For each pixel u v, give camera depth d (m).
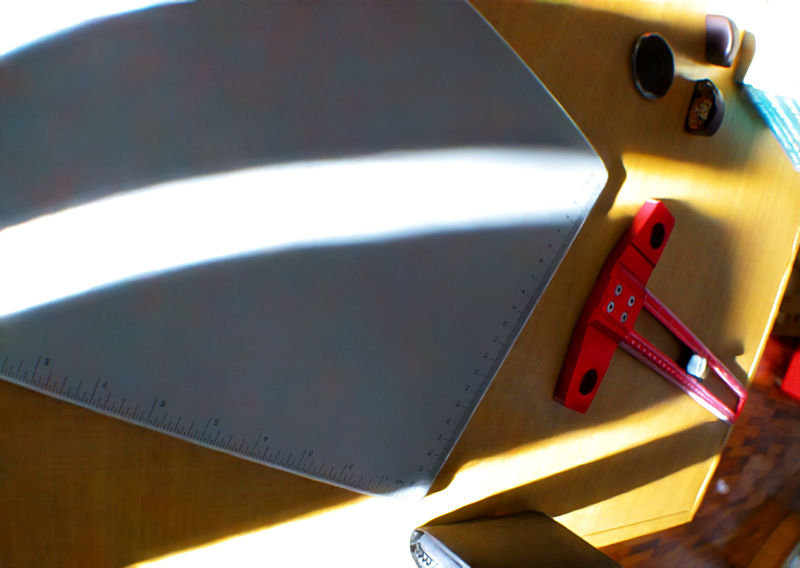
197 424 0.217
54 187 0.142
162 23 0.135
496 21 0.216
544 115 0.254
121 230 0.165
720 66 0.311
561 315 0.336
